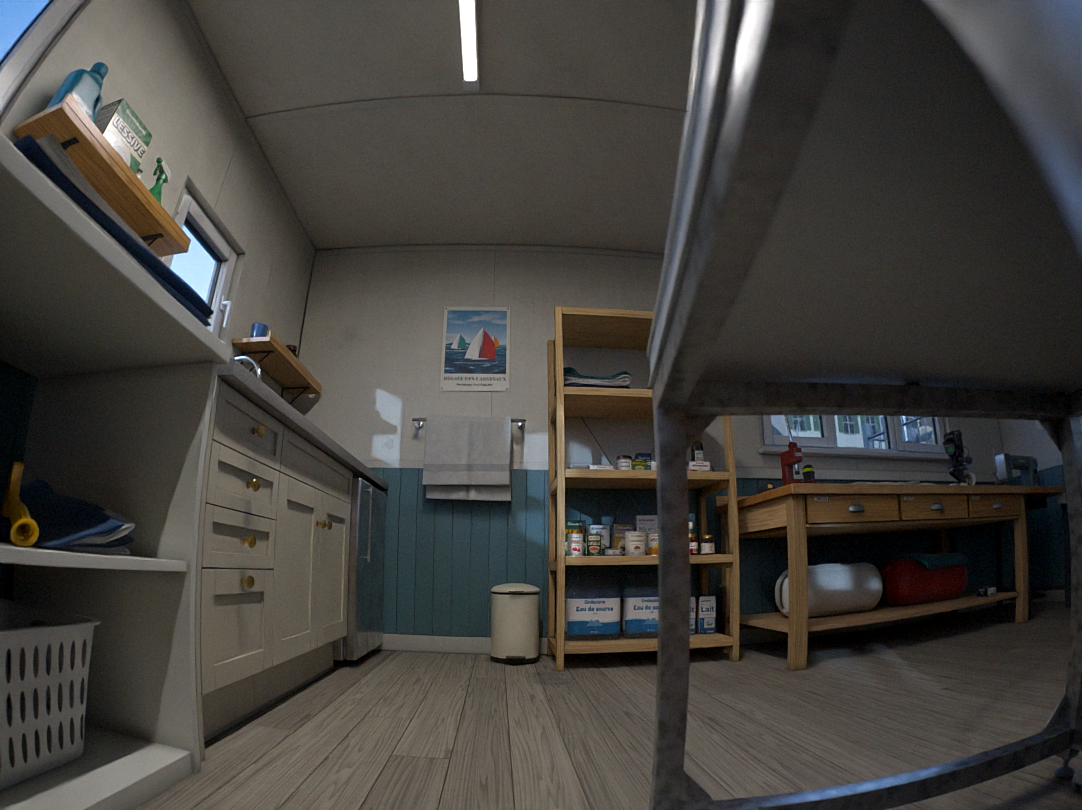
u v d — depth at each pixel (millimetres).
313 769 983
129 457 956
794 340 564
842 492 1988
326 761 1040
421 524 2807
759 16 155
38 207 428
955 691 1176
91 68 828
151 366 993
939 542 2742
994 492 2000
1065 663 1047
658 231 2890
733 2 174
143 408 976
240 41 1462
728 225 304
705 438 2917
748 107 203
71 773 600
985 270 341
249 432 1261
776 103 196
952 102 186
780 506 2140
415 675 2077
